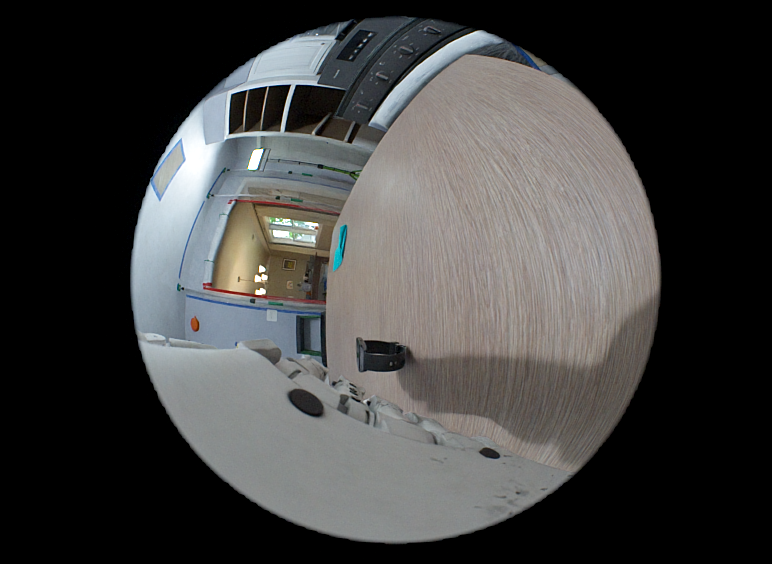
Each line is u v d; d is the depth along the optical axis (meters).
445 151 0.120
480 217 0.092
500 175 0.076
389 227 0.204
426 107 0.149
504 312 0.074
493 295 0.082
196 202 0.605
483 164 0.086
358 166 2.056
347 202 0.523
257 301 1.102
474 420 0.071
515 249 0.071
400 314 0.163
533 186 0.057
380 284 0.210
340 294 0.420
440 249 0.123
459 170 0.106
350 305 0.324
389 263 0.194
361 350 0.123
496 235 0.082
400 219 0.182
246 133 0.556
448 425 0.086
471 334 0.091
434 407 0.103
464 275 0.101
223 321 0.966
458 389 0.090
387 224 0.211
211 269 0.869
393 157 0.225
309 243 4.414
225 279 1.756
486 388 0.073
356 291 0.296
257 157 0.912
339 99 0.875
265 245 3.947
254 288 3.453
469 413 0.076
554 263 0.051
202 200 0.710
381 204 0.239
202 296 0.838
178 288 0.515
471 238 0.098
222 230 0.934
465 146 0.098
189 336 0.604
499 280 0.079
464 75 0.071
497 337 0.075
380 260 0.217
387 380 0.171
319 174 1.863
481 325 0.086
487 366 0.076
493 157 0.078
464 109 0.091
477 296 0.091
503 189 0.075
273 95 0.374
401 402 0.141
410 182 0.170
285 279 4.954
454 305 0.106
